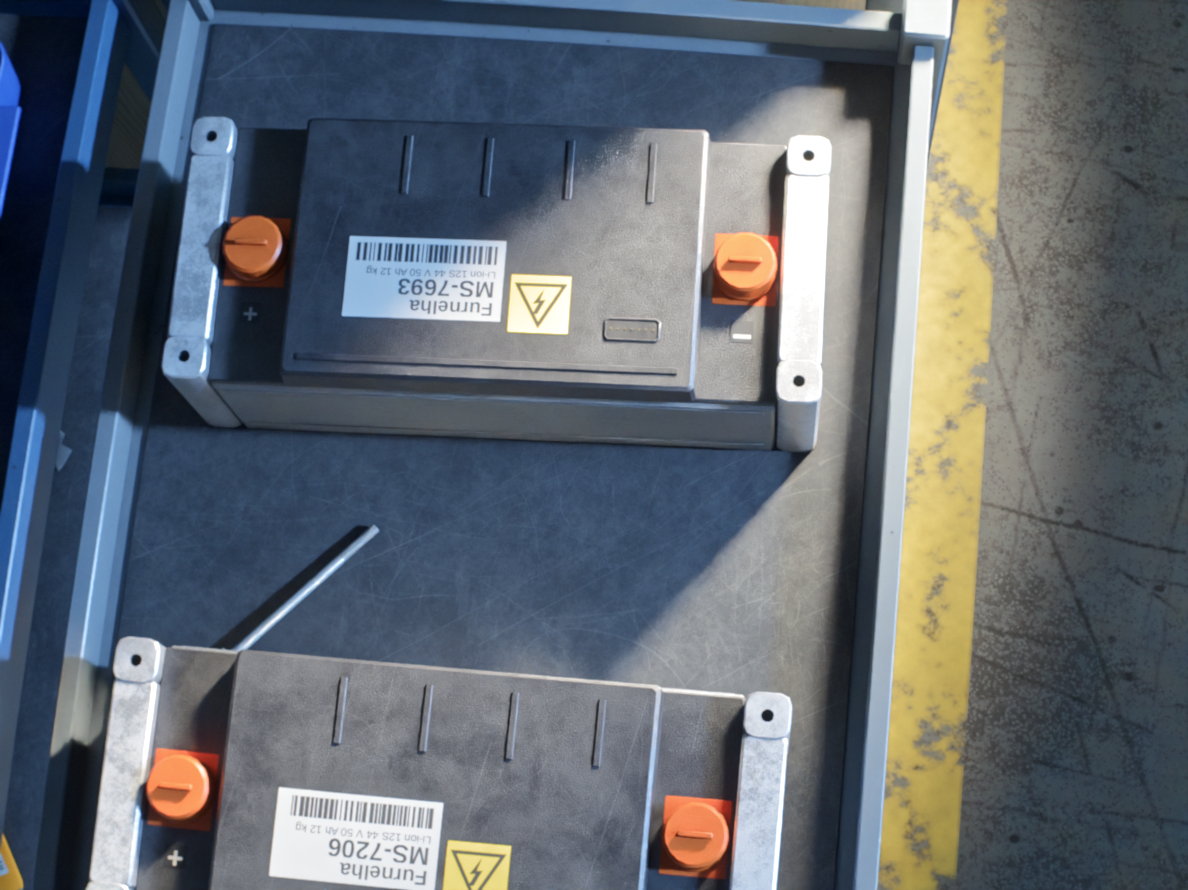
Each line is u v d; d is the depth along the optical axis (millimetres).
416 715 1106
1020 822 2055
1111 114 2215
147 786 1101
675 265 1160
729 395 1161
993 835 2052
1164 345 2160
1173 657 2090
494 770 1100
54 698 1559
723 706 1124
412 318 1154
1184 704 2079
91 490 1215
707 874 1105
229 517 1240
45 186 1286
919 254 1244
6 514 1212
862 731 1213
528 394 1162
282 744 1103
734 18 1278
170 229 1281
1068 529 2118
